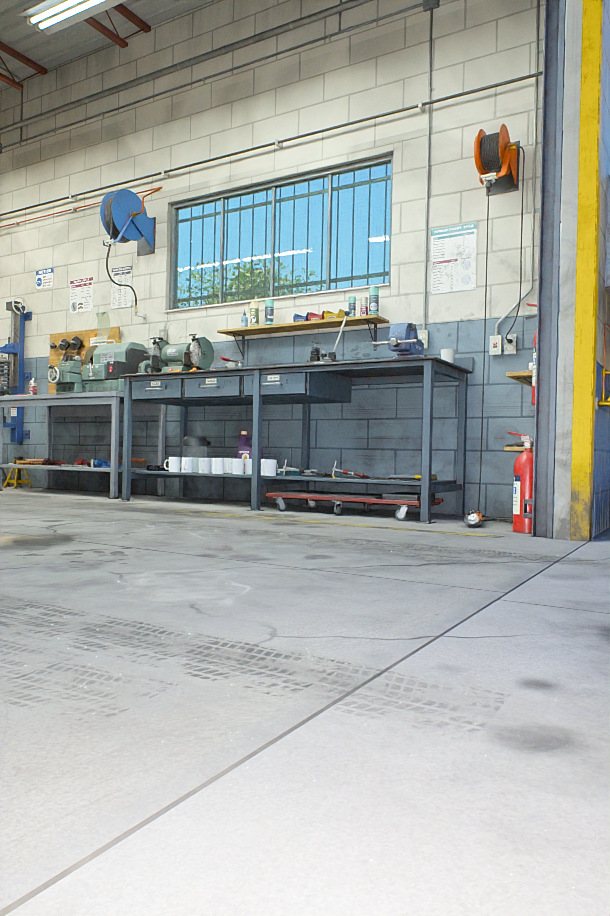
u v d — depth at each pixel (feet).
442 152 14.153
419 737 2.739
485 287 12.700
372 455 14.941
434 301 14.222
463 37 13.936
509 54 13.450
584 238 9.779
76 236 19.876
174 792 2.250
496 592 5.801
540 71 13.141
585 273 9.769
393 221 14.713
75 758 2.483
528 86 13.258
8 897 1.703
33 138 20.900
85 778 2.333
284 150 16.166
